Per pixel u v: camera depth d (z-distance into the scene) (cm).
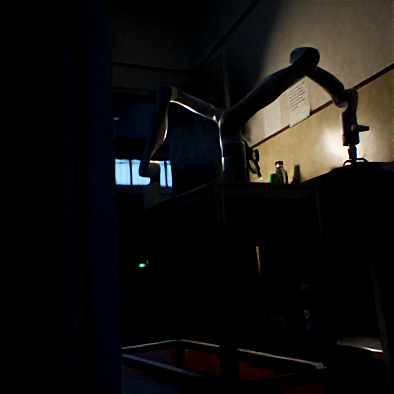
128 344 382.6
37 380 83.5
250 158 238.2
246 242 263.3
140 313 754.5
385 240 226.7
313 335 220.1
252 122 343.0
